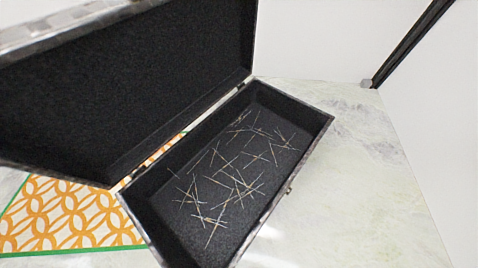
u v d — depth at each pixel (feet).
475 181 0.676
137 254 0.804
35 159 0.471
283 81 1.470
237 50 1.002
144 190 0.851
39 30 0.342
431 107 0.892
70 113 0.519
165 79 0.720
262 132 1.143
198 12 0.655
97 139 0.639
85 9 0.391
